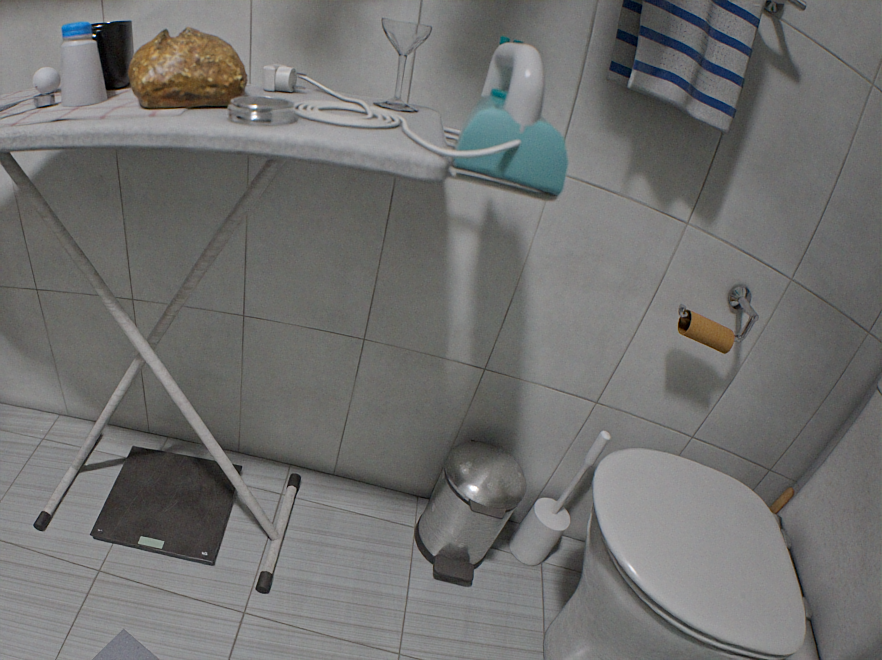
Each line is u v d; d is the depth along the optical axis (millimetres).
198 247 962
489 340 907
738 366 705
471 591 1122
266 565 1146
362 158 442
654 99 474
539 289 793
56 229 740
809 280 515
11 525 1250
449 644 1049
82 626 1092
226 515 1227
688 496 686
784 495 758
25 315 1225
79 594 1137
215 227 918
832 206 402
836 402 620
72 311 1176
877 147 275
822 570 565
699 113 408
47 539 1224
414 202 765
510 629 1063
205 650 1059
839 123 301
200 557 1160
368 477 1294
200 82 492
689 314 640
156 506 1245
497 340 900
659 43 370
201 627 1089
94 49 519
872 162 298
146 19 640
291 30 607
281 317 1030
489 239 764
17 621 1099
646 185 578
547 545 1091
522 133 383
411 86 621
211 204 883
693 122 465
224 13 609
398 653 1045
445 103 623
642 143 534
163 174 860
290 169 790
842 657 483
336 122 475
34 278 1129
